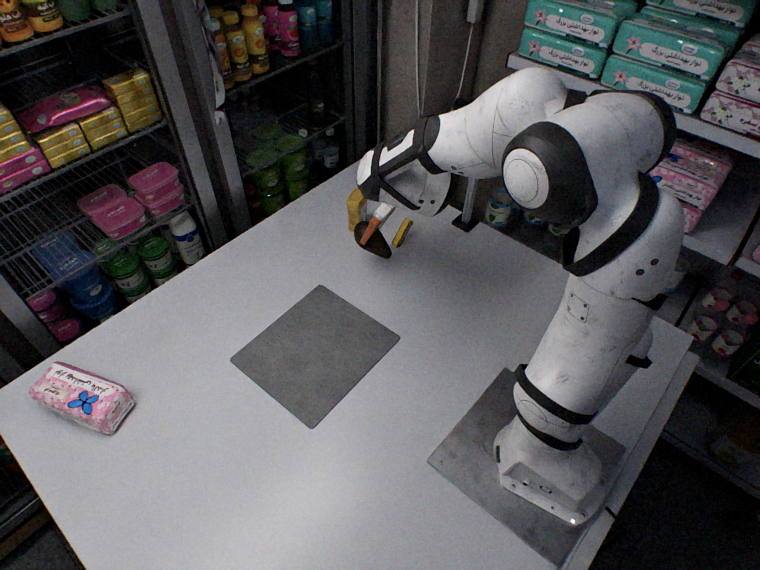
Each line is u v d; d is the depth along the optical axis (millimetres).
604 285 553
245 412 1045
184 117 1178
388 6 1575
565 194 497
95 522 894
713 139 1096
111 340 1165
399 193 855
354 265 1333
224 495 930
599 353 612
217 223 1440
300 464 971
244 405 1055
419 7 1501
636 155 517
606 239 517
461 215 1454
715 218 1314
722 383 1448
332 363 1123
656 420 1038
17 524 1434
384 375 1107
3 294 1057
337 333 1179
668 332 1189
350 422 1031
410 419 1036
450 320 1211
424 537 883
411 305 1242
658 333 1187
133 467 963
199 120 1271
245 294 1263
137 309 1228
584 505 895
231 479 950
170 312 1223
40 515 1498
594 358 616
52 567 1540
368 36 1576
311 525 896
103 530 885
